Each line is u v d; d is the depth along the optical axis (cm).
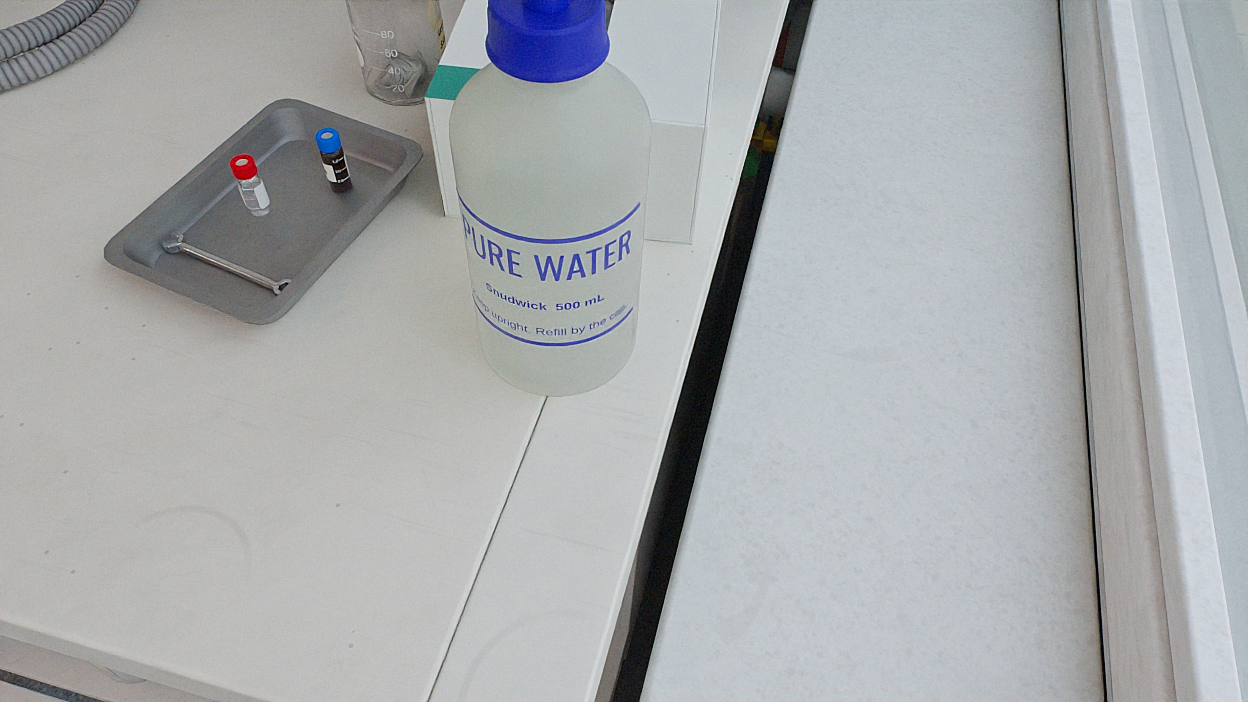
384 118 50.9
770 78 77.1
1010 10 72.7
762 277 53.6
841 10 71.9
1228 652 34.7
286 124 48.8
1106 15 63.0
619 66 42.2
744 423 47.1
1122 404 44.5
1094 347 49.7
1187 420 41.4
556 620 33.3
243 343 40.7
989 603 41.5
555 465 37.4
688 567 42.1
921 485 45.2
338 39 55.5
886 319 51.9
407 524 35.5
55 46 51.4
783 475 45.3
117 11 54.2
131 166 47.7
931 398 48.6
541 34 27.0
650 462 37.7
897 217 57.2
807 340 50.8
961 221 57.2
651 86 41.4
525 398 39.4
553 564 34.7
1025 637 40.6
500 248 32.4
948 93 65.5
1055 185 59.7
